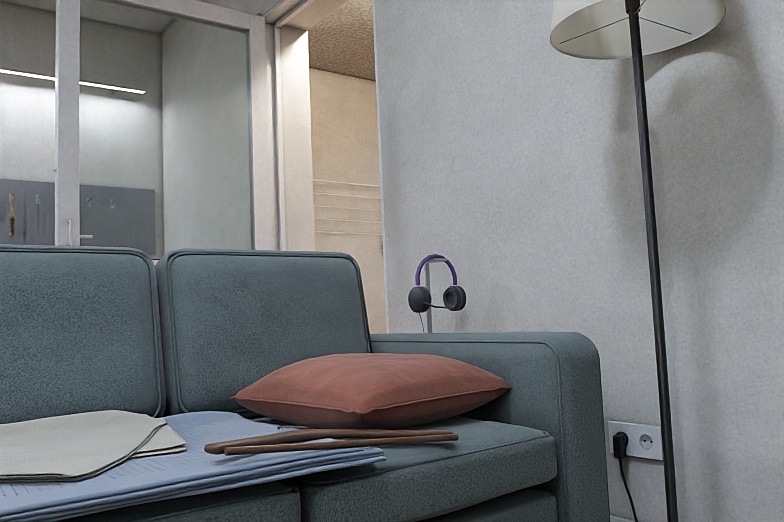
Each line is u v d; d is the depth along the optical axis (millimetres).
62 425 1164
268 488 947
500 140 2165
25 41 4337
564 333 1398
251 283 1593
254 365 1551
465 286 2284
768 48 1504
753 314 1523
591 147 1885
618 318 1806
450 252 2347
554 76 1993
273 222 3516
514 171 2115
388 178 2643
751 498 1517
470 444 1183
